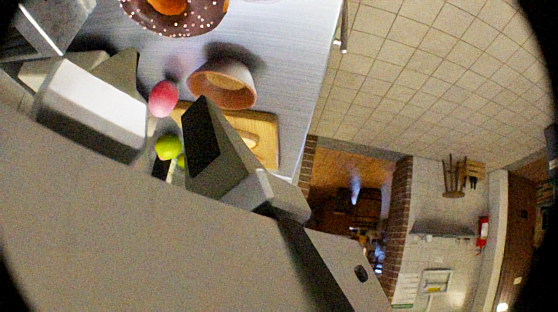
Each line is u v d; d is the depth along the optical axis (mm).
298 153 599
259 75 330
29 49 179
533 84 999
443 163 2611
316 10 206
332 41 242
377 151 2880
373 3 1067
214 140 83
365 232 4331
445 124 1922
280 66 302
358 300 58
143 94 450
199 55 308
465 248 2358
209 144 84
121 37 283
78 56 288
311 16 215
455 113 1719
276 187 68
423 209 2545
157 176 756
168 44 292
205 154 83
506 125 1564
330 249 66
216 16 192
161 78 380
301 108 392
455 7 873
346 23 381
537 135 1447
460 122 1810
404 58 1375
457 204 2537
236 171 74
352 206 5999
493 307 1808
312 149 2782
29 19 121
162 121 578
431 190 2607
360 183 4429
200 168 83
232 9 224
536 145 1592
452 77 1361
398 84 1636
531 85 1019
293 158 644
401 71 1501
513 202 2243
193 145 89
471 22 903
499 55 988
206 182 81
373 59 1476
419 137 2292
